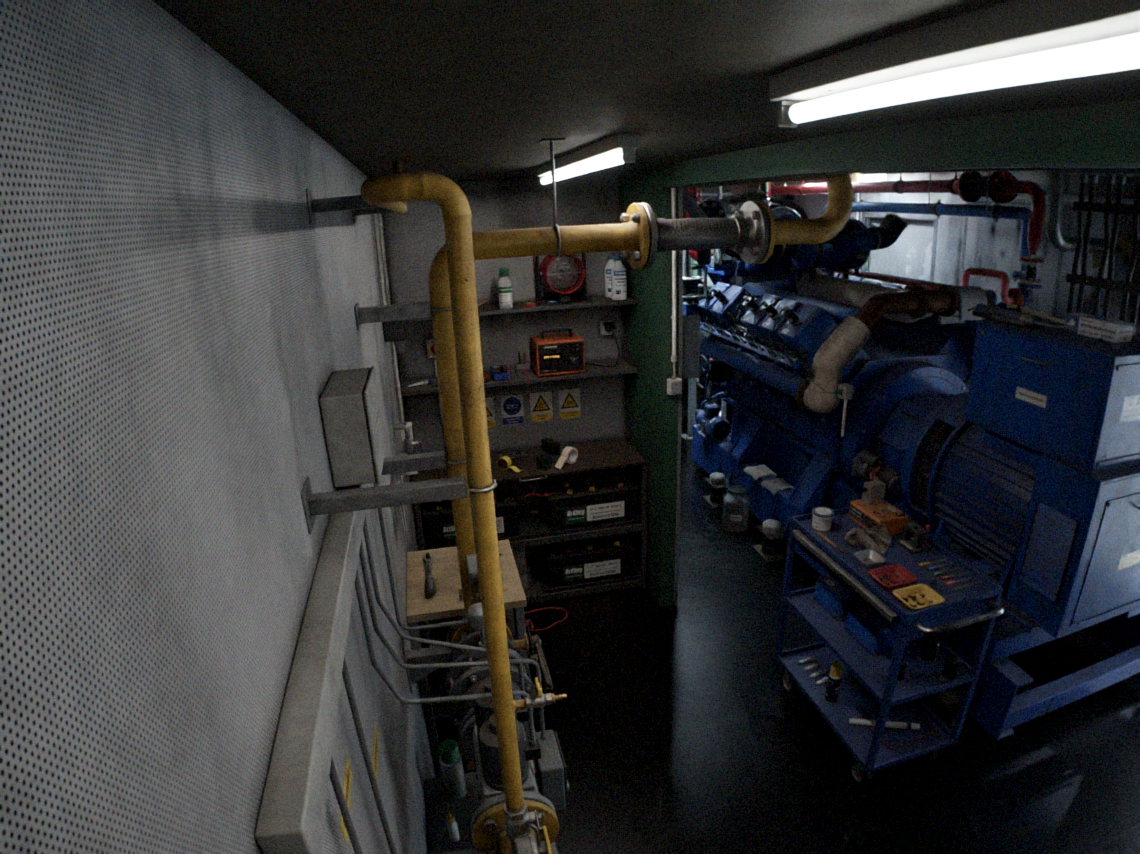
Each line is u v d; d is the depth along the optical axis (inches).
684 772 99.23
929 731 93.14
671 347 124.29
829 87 30.27
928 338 146.45
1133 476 81.41
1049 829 78.15
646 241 67.75
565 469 138.81
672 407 128.39
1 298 9.57
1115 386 77.93
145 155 16.06
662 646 130.72
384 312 67.71
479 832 49.43
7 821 7.78
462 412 33.90
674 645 130.76
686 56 30.07
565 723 111.62
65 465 11.41
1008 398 96.97
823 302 144.68
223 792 16.58
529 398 148.95
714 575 154.97
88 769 10.35
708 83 37.19
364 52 25.91
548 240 67.89
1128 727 92.71
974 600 79.75
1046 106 37.59
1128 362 77.15
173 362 17.61
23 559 9.63
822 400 128.27
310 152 44.88
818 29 24.45
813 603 108.19
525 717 56.55
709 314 179.03
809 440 155.00
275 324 30.85
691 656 127.03
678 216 116.33
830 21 23.16
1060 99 34.55
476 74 32.44
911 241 206.79
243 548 22.29
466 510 76.04
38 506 10.31
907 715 97.15
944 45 21.65
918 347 147.48
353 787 34.54
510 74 33.01
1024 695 94.60
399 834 48.41
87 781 10.21
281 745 21.84
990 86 21.01
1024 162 41.38
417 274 135.35
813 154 68.06
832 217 73.33
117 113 14.22
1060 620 88.15
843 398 125.22
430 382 136.73
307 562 32.27
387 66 28.91
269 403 28.36
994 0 18.52
